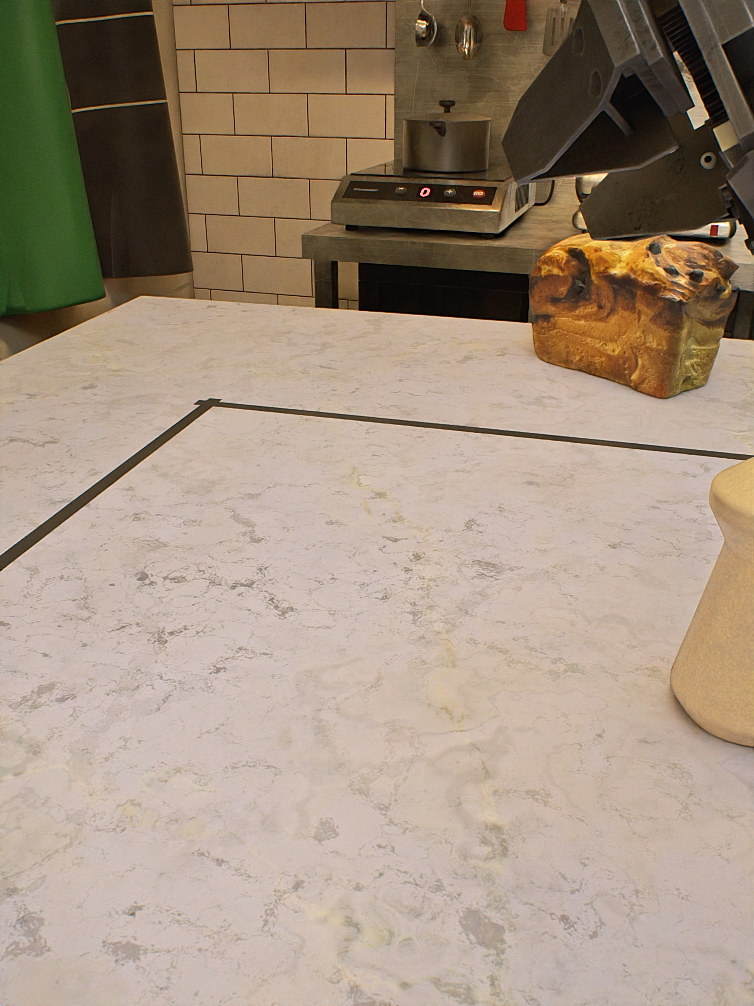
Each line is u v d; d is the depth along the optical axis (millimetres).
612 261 882
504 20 1960
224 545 621
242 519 656
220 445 781
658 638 523
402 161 2022
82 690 478
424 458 758
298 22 2162
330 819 397
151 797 409
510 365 988
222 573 588
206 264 2495
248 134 2311
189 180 2410
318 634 526
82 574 585
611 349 923
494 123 2118
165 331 1107
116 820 396
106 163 1998
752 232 301
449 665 500
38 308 1759
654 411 862
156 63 1906
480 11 2029
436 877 369
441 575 587
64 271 1748
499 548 619
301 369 972
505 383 934
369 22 2114
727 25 235
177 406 868
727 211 321
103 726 452
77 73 1903
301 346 1050
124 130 1964
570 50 254
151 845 383
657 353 873
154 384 927
